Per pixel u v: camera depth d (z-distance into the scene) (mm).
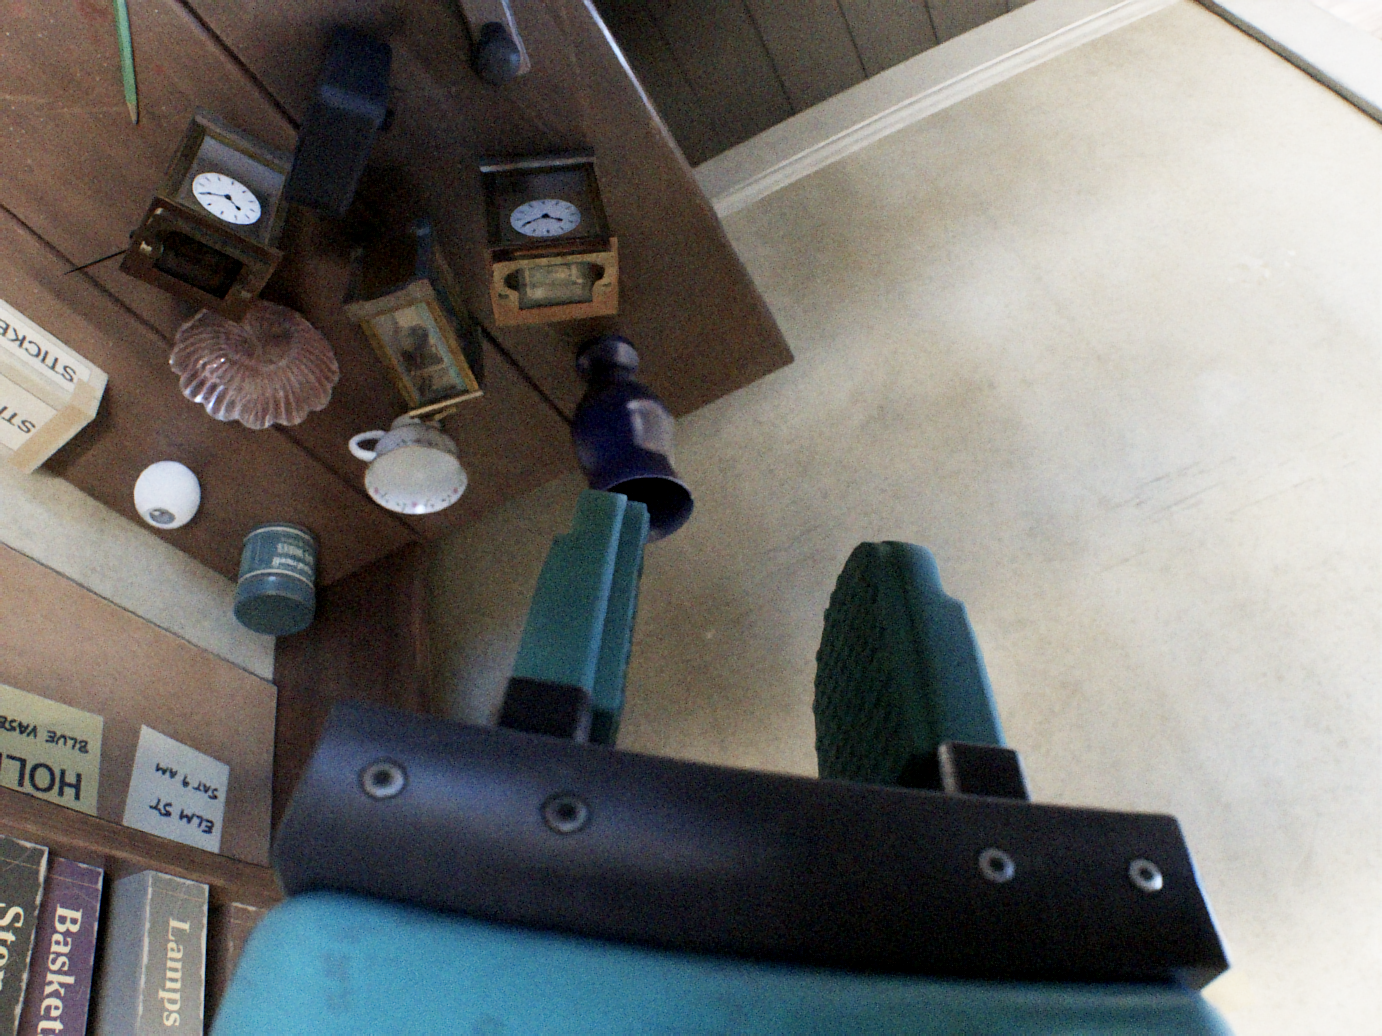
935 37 1318
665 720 944
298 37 478
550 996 64
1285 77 996
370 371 695
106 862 424
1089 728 739
